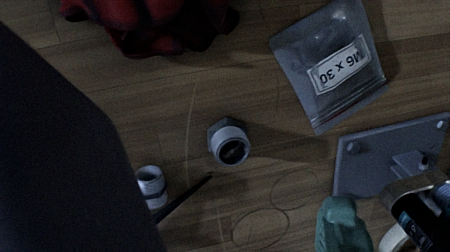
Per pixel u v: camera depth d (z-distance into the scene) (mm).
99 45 254
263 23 275
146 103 288
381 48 313
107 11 218
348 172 378
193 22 253
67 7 217
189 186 345
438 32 318
